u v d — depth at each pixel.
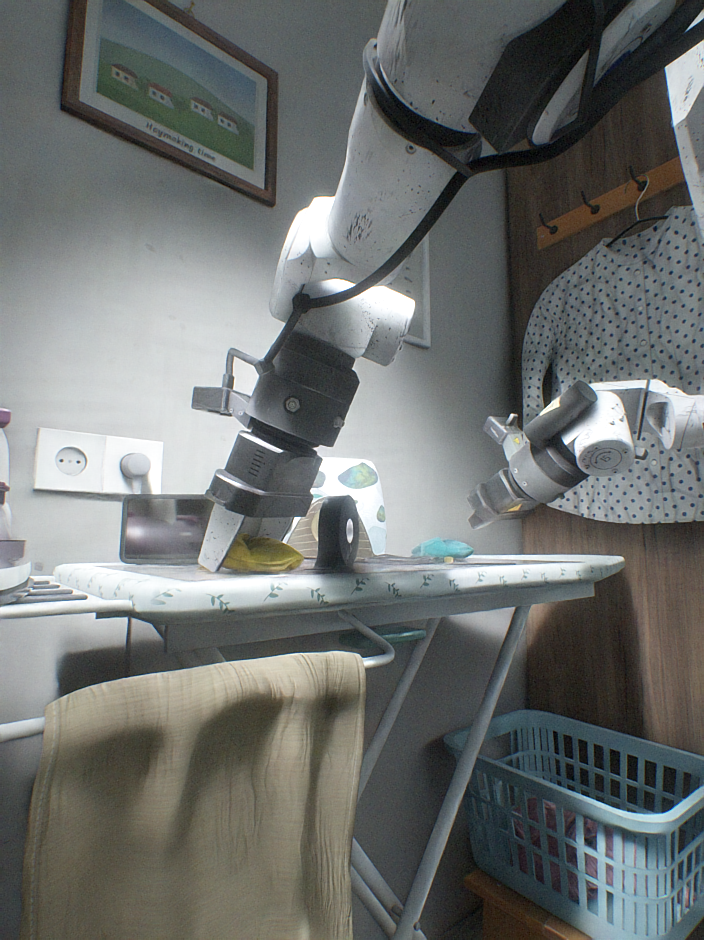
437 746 1.123
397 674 1.072
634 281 1.131
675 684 1.065
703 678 1.028
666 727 1.071
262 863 0.342
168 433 0.821
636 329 1.118
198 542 0.626
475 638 1.240
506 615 1.326
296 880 0.341
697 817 0.974
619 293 1.153
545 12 0.216
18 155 0.727
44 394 0.717
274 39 1.038
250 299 0.941
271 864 0.342
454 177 0.289
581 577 0.736
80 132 0.783
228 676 0.339
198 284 0.879
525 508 0.787
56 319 0.736
